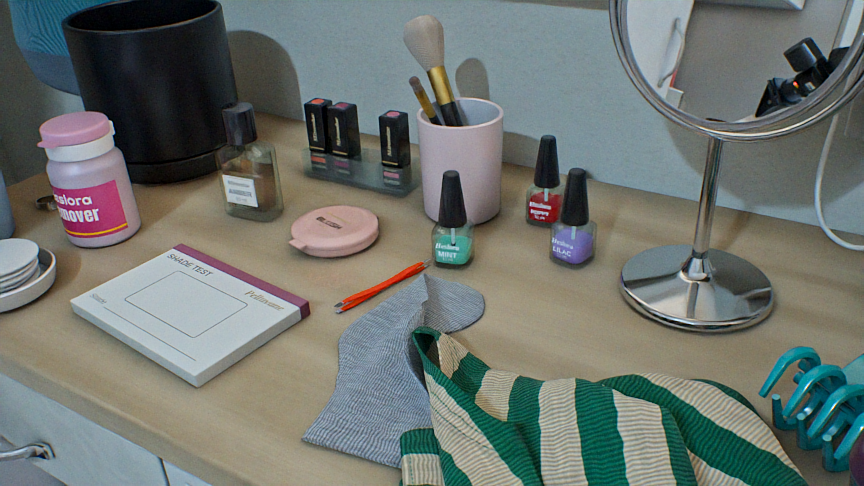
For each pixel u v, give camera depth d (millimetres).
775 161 649
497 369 482
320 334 544
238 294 573
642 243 635
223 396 491
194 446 454
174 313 555
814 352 432
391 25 795
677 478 371
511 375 471
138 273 605
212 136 772
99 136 631
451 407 425
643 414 392
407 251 640
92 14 786
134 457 508
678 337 525
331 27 838
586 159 744
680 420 422
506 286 588
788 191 655
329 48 852
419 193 733
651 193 713
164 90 724
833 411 400
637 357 508
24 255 593
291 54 887
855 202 630
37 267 615
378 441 447
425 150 648
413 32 650
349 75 855
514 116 765
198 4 810
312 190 749
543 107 744
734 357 504
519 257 624
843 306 548
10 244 610
